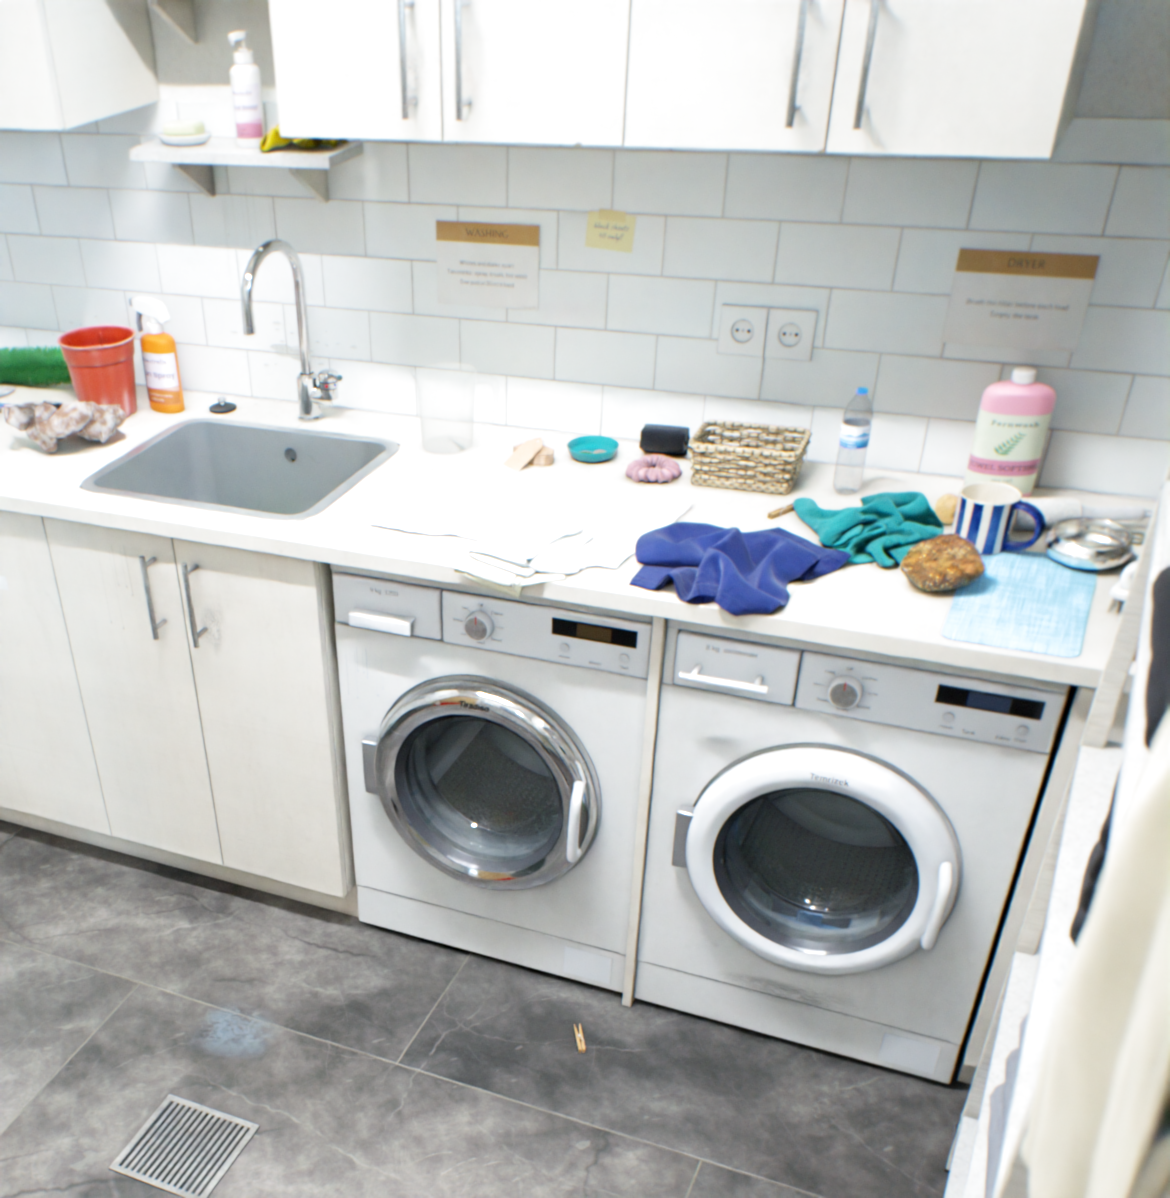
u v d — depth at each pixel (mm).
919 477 2429
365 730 2613
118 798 3005
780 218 2304
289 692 2596
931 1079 2514
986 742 2067
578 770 2400
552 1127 2473
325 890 2879
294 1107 2546
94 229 2904
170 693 2741
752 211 2317
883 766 2173
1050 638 1946
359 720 2605
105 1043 2709
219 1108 2554
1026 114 1810
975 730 2056
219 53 2573
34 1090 2618
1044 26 1748
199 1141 2490
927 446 2412
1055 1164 892
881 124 1889
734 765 2295
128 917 3022
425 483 2533
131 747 2888
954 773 2117
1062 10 1731
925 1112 2452
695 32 1924
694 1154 2405
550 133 2087
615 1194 2345
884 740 2137
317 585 2427
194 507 2500
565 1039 2648
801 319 2373
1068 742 1977
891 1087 2504
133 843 3177
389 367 2786
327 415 2855
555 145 2395
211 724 2741
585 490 2459
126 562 2588
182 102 2653
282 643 2533
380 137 2205
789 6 1857
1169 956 604
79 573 2660
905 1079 2517
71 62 2437
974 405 2339
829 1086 2514
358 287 2714
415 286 2660
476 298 2617
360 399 2858
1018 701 2000
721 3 1890
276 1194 2386
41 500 2571
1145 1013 634
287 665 2559
